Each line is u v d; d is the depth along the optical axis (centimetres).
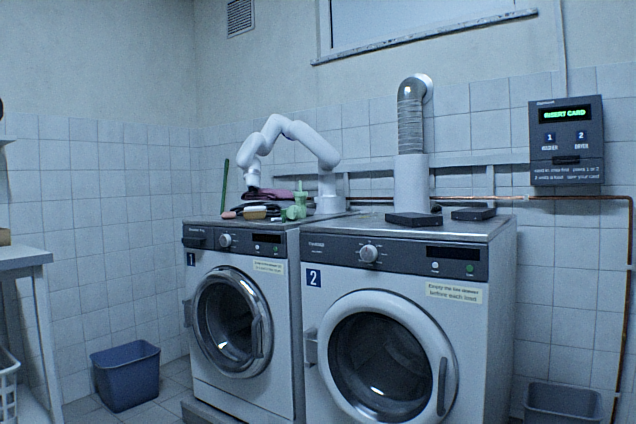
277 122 166.0
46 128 179.2
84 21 193.2
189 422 168.6
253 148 160.6
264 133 165.6
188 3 248.5
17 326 167.0
